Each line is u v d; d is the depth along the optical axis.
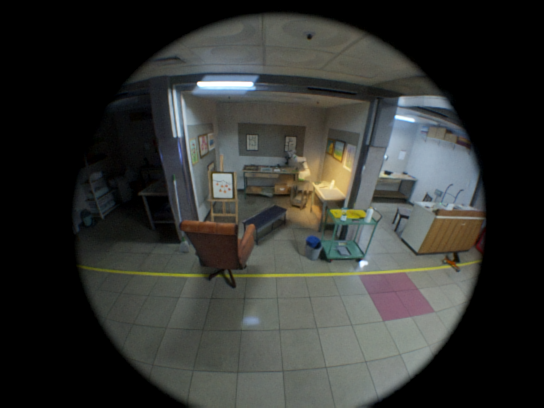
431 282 2.668
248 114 4.698
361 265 3.011
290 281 2.647
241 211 4.532
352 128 3.301
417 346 1.781
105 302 2.024
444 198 4.280
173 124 2.267
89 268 2.475
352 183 3.151
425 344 1.785
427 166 4.818
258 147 5.134
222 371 1.576
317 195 5.575
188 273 2.660
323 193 3.656
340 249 3.172
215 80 2.085
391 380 1.485
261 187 5.228
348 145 3.432
